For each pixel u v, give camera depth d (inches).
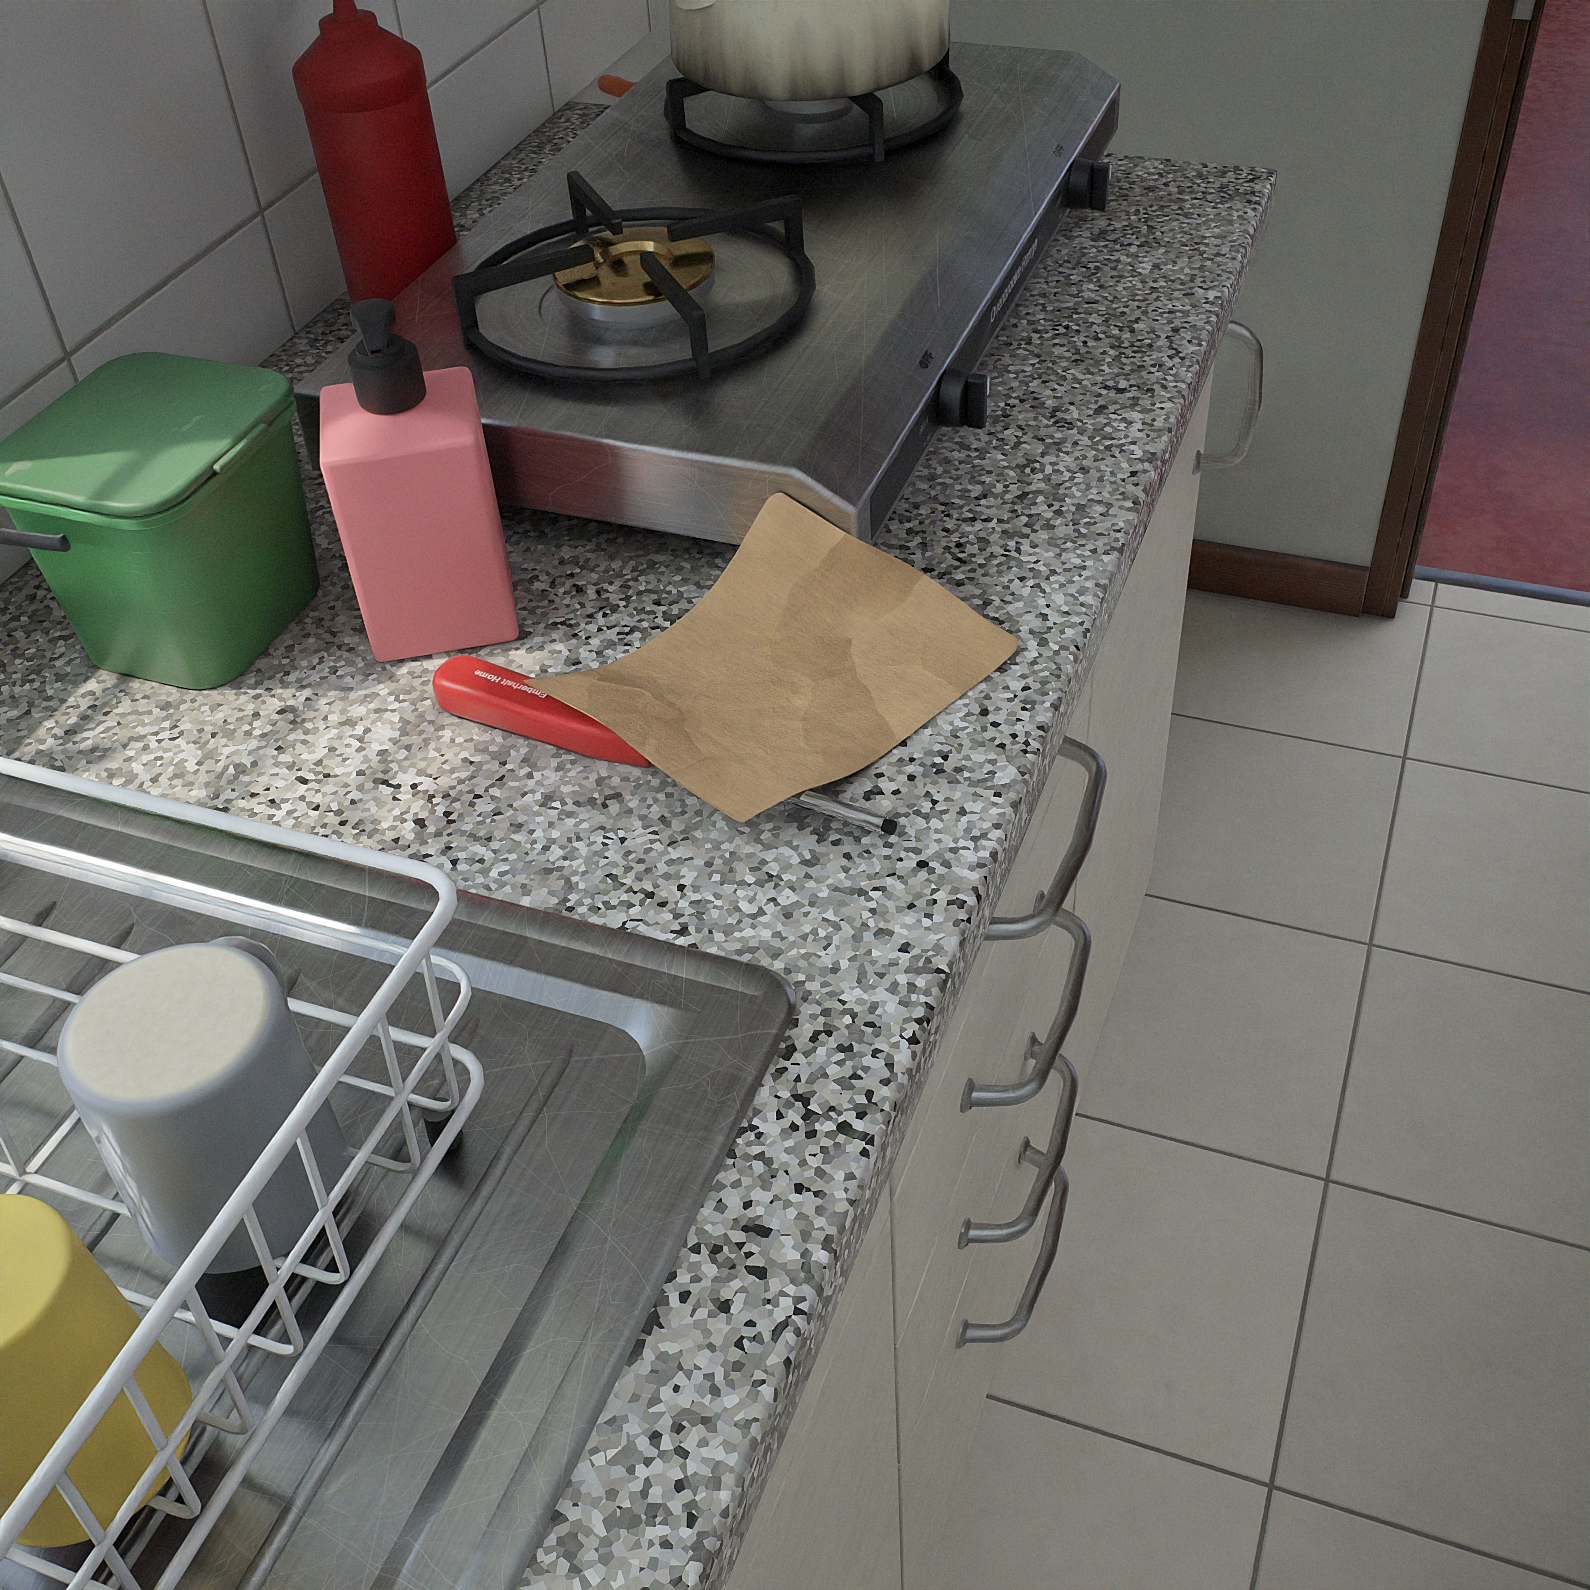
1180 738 86.78
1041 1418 60.75
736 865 31.17
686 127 46.78
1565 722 86.14
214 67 41.99
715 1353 24.10
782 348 38.31
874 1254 33.60
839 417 36.23
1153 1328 63.06
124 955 29.12
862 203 43.62
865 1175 26.23
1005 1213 50.46
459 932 30.19
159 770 33.97
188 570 33.62
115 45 38.85
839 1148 26.53
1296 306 83.69
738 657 35.57
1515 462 103.45
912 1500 44.84
